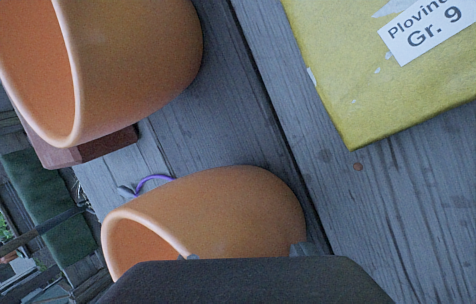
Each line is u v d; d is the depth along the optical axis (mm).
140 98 139
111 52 112
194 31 166
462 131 116
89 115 118
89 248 1292
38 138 260
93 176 395
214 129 207
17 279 8959
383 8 102
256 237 118
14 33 164
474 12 84
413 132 127
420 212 138
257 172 169
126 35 116
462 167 120
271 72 161
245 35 164
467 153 118
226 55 176
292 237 138
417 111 105
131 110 141
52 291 5215
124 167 323
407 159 133
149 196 128
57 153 242
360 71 114
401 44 100
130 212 115
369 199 152
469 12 85
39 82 175
